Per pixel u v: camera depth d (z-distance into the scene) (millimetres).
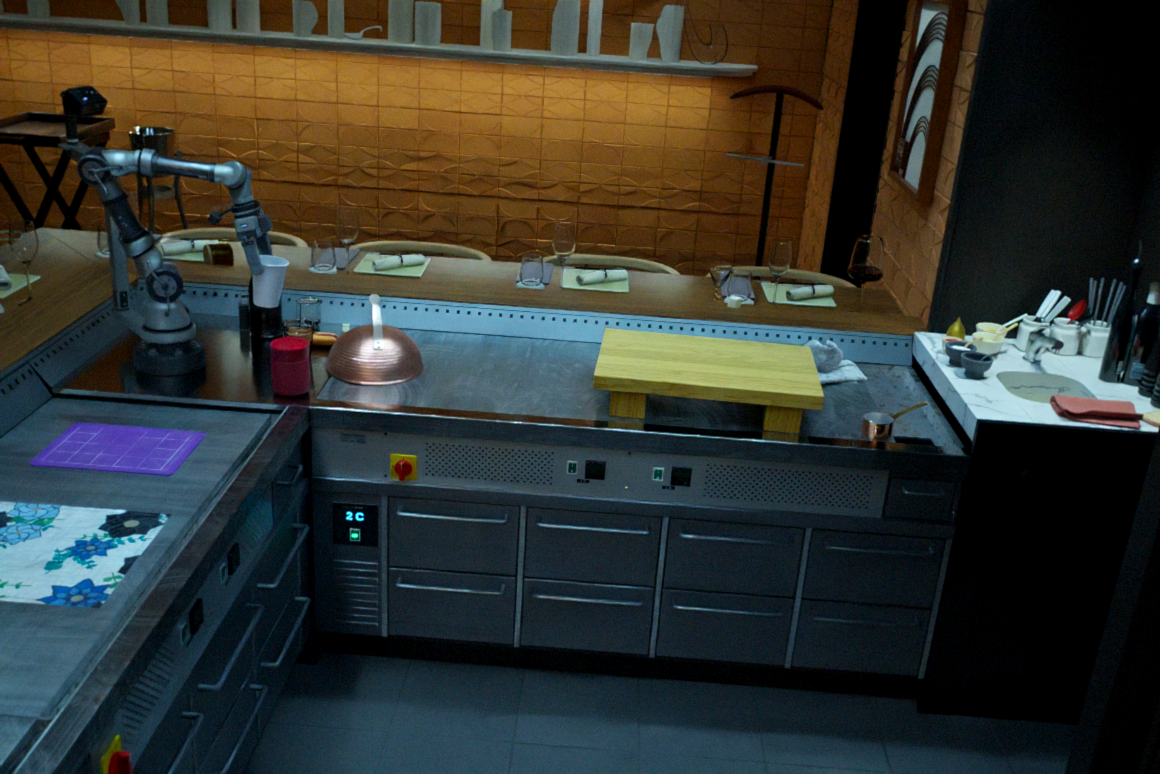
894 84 3969
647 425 2699
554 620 2876
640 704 2890
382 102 5536
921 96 3482
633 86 5458
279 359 2682
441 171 5647
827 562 2782
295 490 2679
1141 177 3058
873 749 2783
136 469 2371
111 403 2685
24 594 1921
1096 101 2991
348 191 5708
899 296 3687
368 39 5360
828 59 5292
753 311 3354
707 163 5581
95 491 2276
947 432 2782
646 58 5358
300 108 5568
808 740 2800
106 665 1716
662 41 5228
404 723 2763
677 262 5768
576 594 2845
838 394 2976
